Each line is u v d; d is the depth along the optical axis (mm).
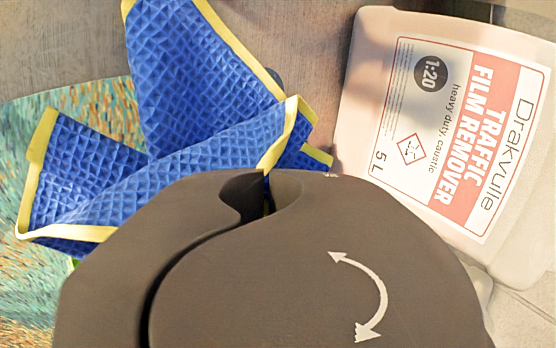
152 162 134
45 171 95
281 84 183
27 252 99
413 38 164
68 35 83
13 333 94
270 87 175
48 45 77
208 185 65
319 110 225
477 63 131
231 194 75
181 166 134
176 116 132
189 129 145
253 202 95
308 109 184
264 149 157
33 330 108
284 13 159
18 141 81
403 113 188
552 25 150
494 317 281
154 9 98
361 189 66
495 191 138
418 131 181
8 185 83
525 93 109
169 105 125
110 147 115
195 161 140
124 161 123
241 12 140
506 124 125
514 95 116
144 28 99
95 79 103
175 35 113
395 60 182
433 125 170
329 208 53
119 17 97
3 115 71
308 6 168
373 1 207
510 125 122
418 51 164
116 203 108
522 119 115
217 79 145
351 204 55
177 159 135
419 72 168
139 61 104
